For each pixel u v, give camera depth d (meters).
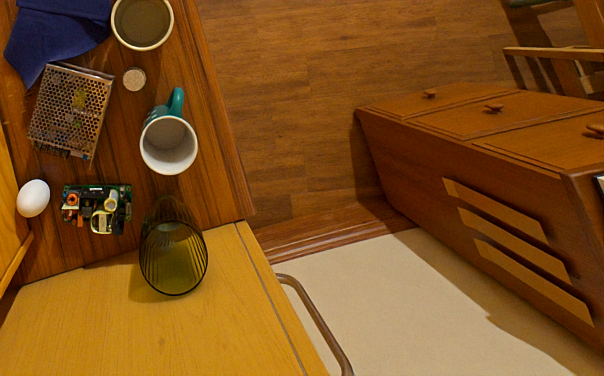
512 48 1.350
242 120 1.363
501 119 0.954
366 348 0.856
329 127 1.361
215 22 1.392
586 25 1.181
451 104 1.118
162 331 0.332
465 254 0.995
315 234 1.224
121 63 0.478
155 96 0.475
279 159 1.352
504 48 1.376
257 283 0.355
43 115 0.453
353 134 1.359
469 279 0.966
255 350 0.292
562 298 0.764
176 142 0.463
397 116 1.127
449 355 0.810
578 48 1.213
